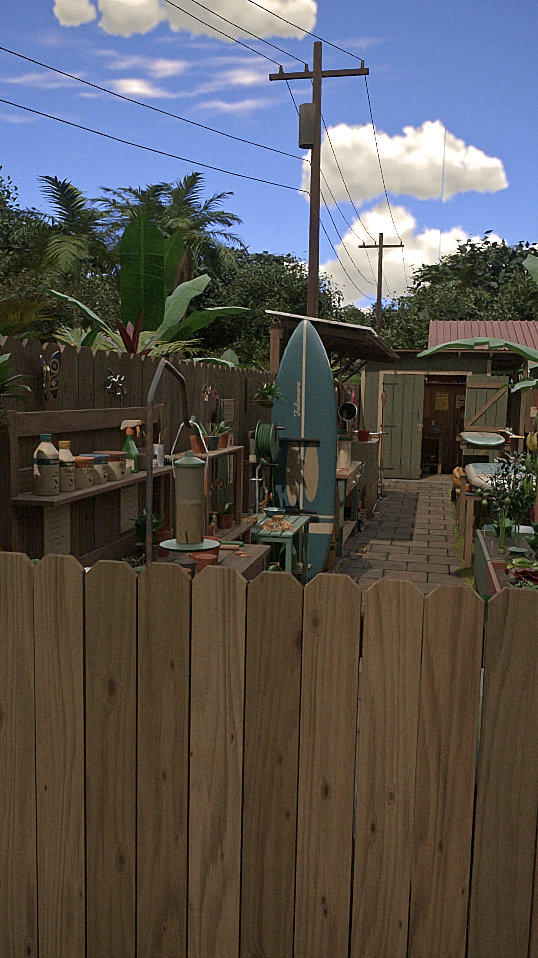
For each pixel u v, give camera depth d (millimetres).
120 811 1524
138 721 1495
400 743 1393
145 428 3832
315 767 1431
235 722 1454
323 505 6315
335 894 1451
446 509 11241
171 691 1474
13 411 2490
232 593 1427
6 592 1523
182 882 1513
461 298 35472
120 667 1490
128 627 1478
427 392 16285
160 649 1469
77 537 3142
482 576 4535
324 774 1429
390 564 7550
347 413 11431
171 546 1904
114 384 3356
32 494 2598
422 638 1382
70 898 1569
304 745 1431
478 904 1396
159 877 1523
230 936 1505
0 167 36223
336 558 7421
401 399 14747
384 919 1436
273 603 1413
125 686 1492
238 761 1461
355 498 8898
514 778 1358
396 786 1403
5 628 1532
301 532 6386
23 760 1557
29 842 1575
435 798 1391
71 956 1584
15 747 1557
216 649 1446
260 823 1466
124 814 1523
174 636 1460
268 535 4859
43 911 1586
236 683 1445
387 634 1376
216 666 1450
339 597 1387
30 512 2761
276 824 1460
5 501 2509
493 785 1367
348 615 1387
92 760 1525
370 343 7235
